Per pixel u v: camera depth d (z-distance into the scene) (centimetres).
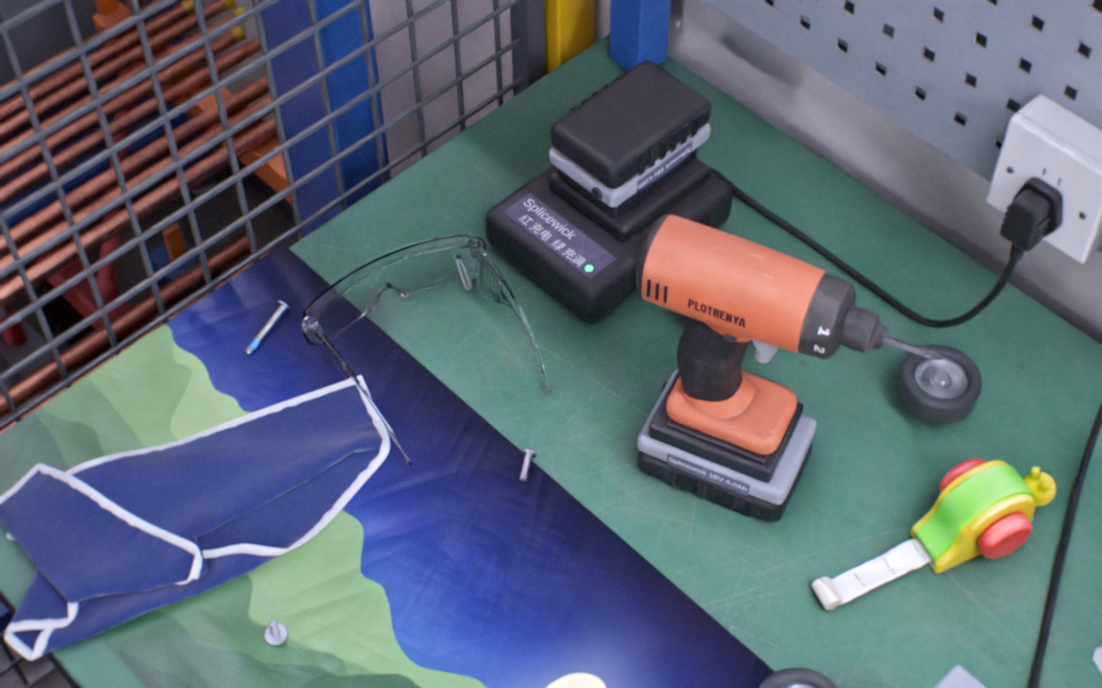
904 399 117.7
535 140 139.1
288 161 136.3
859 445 118.7
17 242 163.8
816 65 126.4
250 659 107.7
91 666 107.5
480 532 114.0
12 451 118.5
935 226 135.0
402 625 109.3
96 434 119.5
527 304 127.4
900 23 116.7
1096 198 106.9
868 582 111.0
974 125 116.9
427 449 118.5
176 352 124.4
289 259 130.4
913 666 107.3
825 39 123.8
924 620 109.5
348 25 144.1
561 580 111.5
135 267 239.1
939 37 114.6
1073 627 109.1
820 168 136.8
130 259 240.1
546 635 108.8
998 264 131.7
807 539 113.6
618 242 125.5
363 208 134.1
